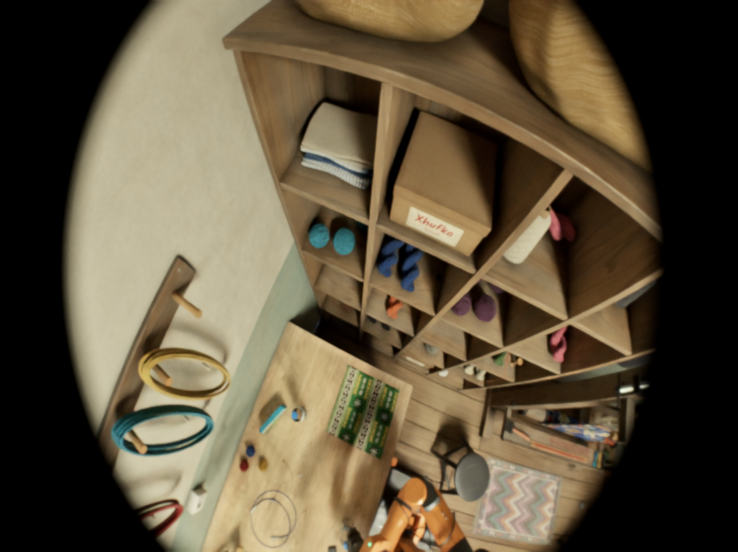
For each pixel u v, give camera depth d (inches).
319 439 42.54
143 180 13.43
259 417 43.22
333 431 43.09
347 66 13.18
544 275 24.23
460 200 21.14
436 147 23.46
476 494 51.50
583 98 9.91
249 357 37.31
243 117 21.30
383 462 41.51
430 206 21.44
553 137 11.48
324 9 12.82
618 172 11.21
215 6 13.58
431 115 25.36
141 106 11.52
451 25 11.43
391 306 49.78
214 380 28.73
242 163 23.44
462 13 11.05
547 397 46.44
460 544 21.48
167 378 15.33
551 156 11.63
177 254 18.43
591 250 21.12
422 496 26.23
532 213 15.57
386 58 12.96
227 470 38.27
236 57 15.56
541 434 57.86
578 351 31.14
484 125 25.21
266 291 37.29
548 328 25.62
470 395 75.19
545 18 9.23
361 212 25.93
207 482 31.66
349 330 77.84
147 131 12.57
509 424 58.79
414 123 29.17
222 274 25.45
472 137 24.48
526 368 44.05
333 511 37.90
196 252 20.67
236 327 31.24
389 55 13.12
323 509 37.94
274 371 46.61
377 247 35.08
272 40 13.65
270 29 14.34
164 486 21.36
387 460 41.66
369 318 63.13
